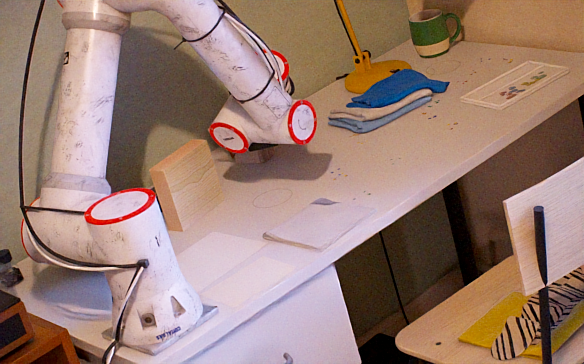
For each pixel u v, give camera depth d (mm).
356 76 3062
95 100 2279
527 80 2826
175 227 2607
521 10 3019
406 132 2759
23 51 2642
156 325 2211
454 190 3322
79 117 2272
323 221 2476
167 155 2898
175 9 2247
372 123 2807
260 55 2424
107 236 2158
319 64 3133
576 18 2911
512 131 2639
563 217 2234
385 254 3328
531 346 2459
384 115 2824
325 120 2931
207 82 2938
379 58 3198
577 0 2886
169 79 2874
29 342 2257
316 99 3059
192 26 2278
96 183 2272
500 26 3090
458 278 3517
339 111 2902
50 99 2696
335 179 2640
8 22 2612
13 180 2668
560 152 3129
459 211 3344
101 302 2418
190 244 2542
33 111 2676
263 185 2702
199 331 2231
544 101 2722
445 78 2975
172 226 2611
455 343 2561
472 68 2988
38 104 2681
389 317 3387
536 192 2193
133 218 2149
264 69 2401
